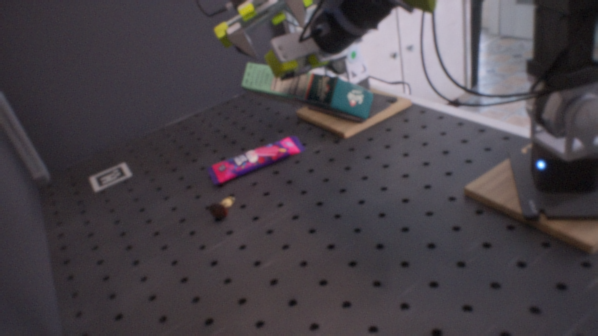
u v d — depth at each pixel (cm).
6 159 84.9
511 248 57.8
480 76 281.4
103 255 75.7
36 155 104.8
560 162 58.9
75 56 104.6
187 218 80.1
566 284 51.3
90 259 75.5
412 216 67.5
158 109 119.6
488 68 289.6
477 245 59.5
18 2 95.2
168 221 80.5
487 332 48.2
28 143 102.9
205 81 124.0
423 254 60.2
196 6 115.7
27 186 92.2
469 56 236.3
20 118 102.9
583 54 51.3
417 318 51.7
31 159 105.0
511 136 80.8
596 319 46.8
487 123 87.2
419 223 65.8
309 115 104.0
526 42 315.1
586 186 59.8
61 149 110.0
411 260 59.7
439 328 49.9
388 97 101.1
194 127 116.6
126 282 68.3
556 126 55.9
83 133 111.5
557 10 49.9
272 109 115.9
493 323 49.0
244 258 67.3
